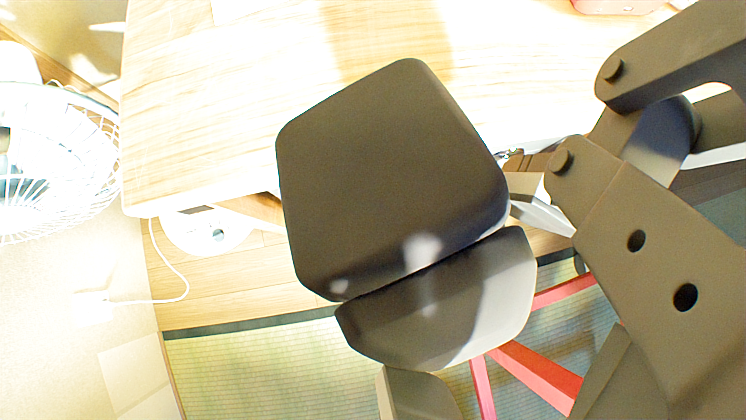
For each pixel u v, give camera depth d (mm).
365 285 77
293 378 870
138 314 792
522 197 69
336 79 166
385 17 170
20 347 393
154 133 161
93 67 580
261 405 858
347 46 168
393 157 80
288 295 893
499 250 73
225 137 161
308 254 77
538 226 93
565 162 54
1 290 383
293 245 80
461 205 68
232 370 866
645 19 179
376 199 76
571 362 893
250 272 896
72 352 518
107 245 725
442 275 76
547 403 879
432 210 70
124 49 166
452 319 75
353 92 96
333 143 90
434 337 77
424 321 75
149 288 878
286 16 169
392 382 91
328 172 86
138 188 157
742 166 988
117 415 584
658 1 154
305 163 91
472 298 73
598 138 57
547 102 168
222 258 897
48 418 400
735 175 981
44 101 213
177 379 856
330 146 90
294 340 882
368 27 169
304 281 75
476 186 68
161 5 169
